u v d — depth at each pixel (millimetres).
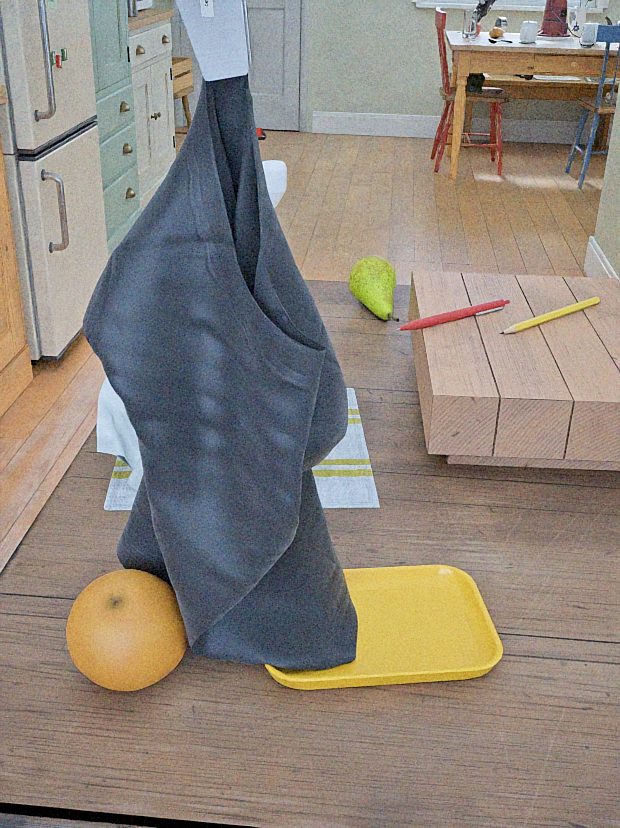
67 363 3012
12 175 2676
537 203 5006
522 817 473
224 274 440
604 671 570
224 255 436
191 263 442
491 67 5153
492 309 904
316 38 6368
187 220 435
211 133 421
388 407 883
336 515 716
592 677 565
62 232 2778
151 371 449
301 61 6435
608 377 777
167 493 479
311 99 6554
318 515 553
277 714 532
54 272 2857
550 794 487
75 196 3002
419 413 874
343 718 530
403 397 903
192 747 509
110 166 3829
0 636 585
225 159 435
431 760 505
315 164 5729
